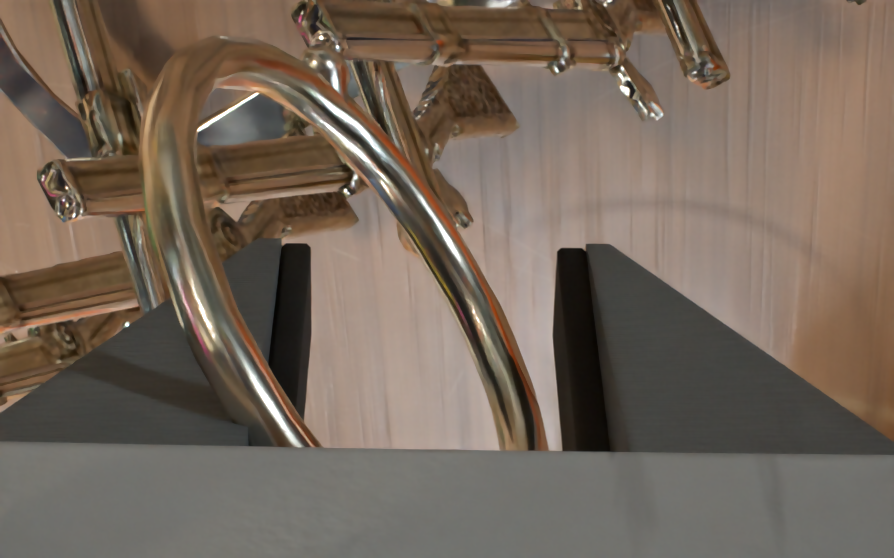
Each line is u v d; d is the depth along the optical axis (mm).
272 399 123
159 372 131
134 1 282
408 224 158
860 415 322
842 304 309
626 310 142
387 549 87
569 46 203
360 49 157
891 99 289
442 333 314
